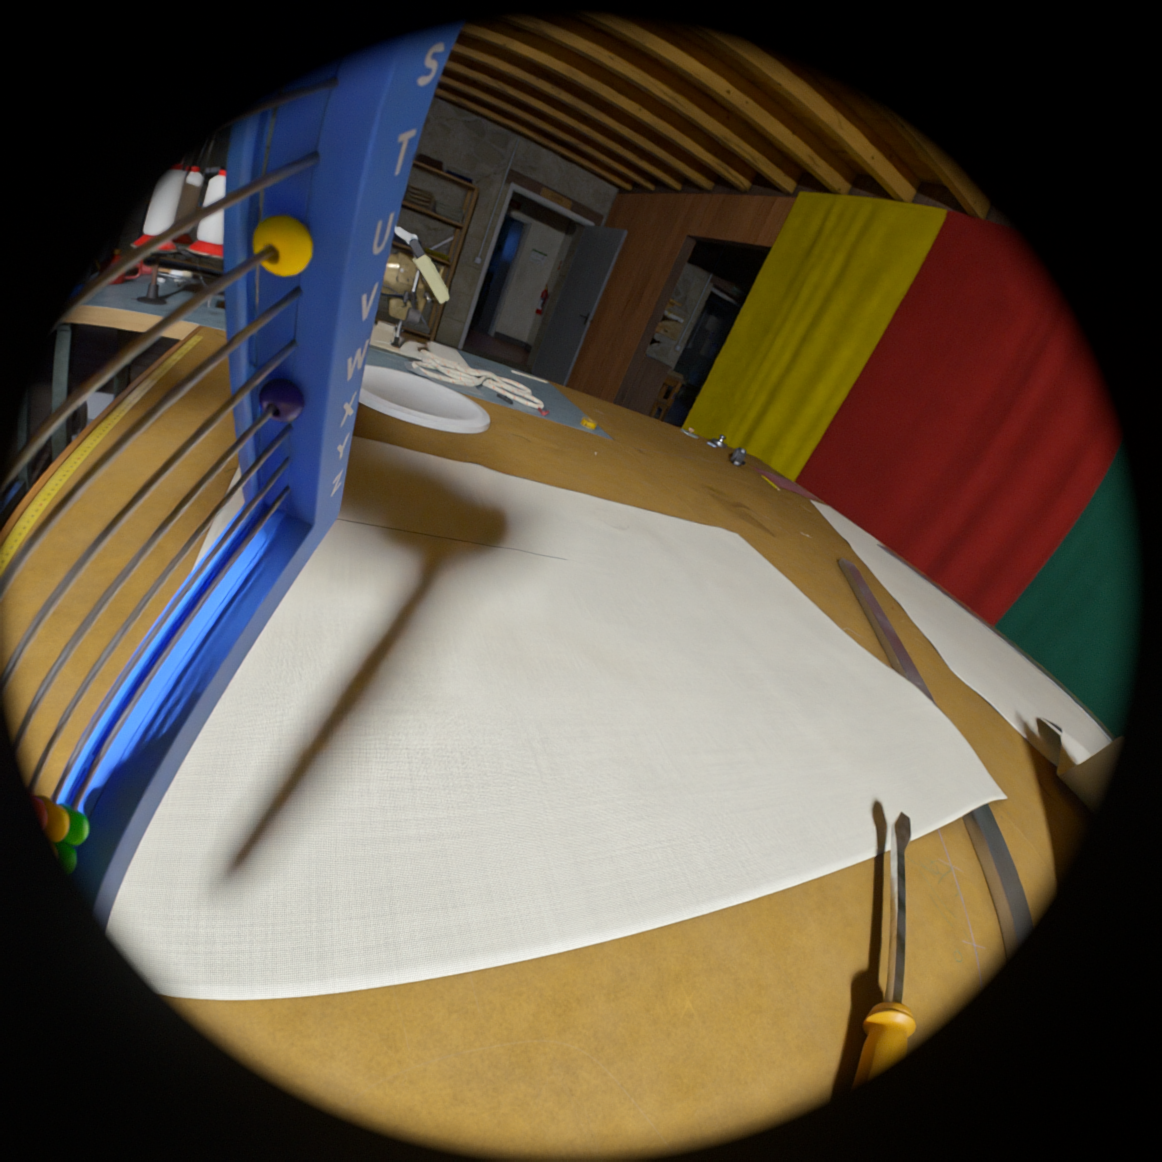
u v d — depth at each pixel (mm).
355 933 234
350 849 269
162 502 446
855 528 1936
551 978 253
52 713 248
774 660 675
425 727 360
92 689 274
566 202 6036
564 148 5334
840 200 3231
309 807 279
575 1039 230
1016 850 515
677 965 283
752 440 3818
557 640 515
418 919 252
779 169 3540
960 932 378
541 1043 224
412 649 423
